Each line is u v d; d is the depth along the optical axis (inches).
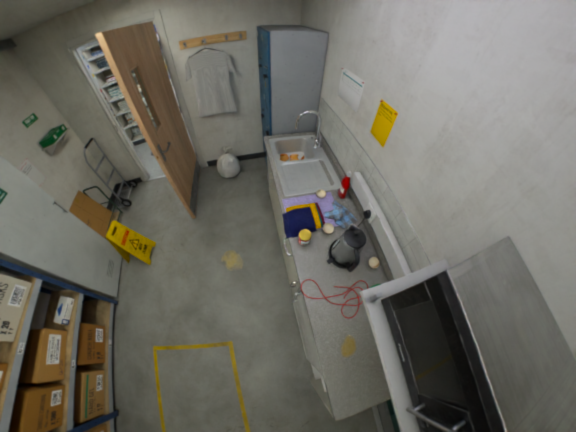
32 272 29.54
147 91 45.64
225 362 56.94
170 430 40.29
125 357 52.48
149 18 39.97
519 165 11.62
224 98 74.56
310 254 43.07
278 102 57.14
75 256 46.71
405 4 16.99
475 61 12.50
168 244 81.21
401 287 21.38
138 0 34.19
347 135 47.56
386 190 36.68
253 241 83.75
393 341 17.87
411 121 25.78
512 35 8.11
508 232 13.78
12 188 25.99
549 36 5.77
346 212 48.63
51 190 49.75
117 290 65.85
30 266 29.87
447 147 20.50
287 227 46.07
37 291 29.84
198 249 80.69
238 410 47.52
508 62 9.47
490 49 10.47
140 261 75.68
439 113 20.08
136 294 67.35
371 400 26.05
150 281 71.17
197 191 97.04
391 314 17.94
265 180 103.07
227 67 63.13
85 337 42.73
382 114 32.26
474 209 18.13
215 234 84.98
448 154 20.64
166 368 53.06
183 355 56.70
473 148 16.62
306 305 36.99
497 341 8.38
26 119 36.22
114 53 27.76
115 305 63.35
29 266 29.74
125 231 64.71
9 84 27.89
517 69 9.00
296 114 62.33
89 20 32.35
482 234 17.27
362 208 47.38
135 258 76.25
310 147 63.86
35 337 28.16
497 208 14.92
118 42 28.17
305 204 47.85
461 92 15.74
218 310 67.35
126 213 89.77
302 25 54.21
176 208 92.20
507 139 12.23
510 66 9.46
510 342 8.14
